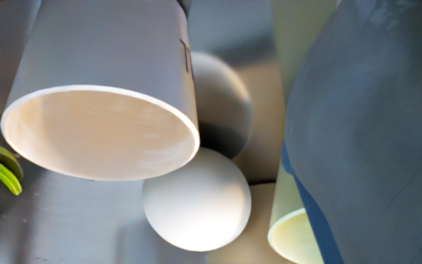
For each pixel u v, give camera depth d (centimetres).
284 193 32.4
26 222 46.7
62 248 49.7
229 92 34.6
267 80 33.7
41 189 43.0
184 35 29.1
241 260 39.3
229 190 36.3
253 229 40.0
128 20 27.4
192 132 27.7
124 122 31.6
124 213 45.1
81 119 31.4
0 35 31.8
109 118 31.6
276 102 35.1
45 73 26.4
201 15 30.3
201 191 35.6
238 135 37.6
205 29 31.0
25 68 27.3
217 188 35.9
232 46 31.9
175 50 28.0
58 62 26.4
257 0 29.5
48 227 47.1
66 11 27.7
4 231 47.8
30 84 26.5
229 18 30.4
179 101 27.0
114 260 51.0
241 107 35.6
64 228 47.2
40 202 44.4
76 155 30.9
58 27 27.4
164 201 35.7
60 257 50.9
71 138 31.0
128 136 31.4
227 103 35.3
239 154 39.1
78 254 50.4
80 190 42.9
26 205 44.7
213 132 37.4
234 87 34.3
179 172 35.8
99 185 42.4
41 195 43.6
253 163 39.8
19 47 32.4
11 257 51.2
